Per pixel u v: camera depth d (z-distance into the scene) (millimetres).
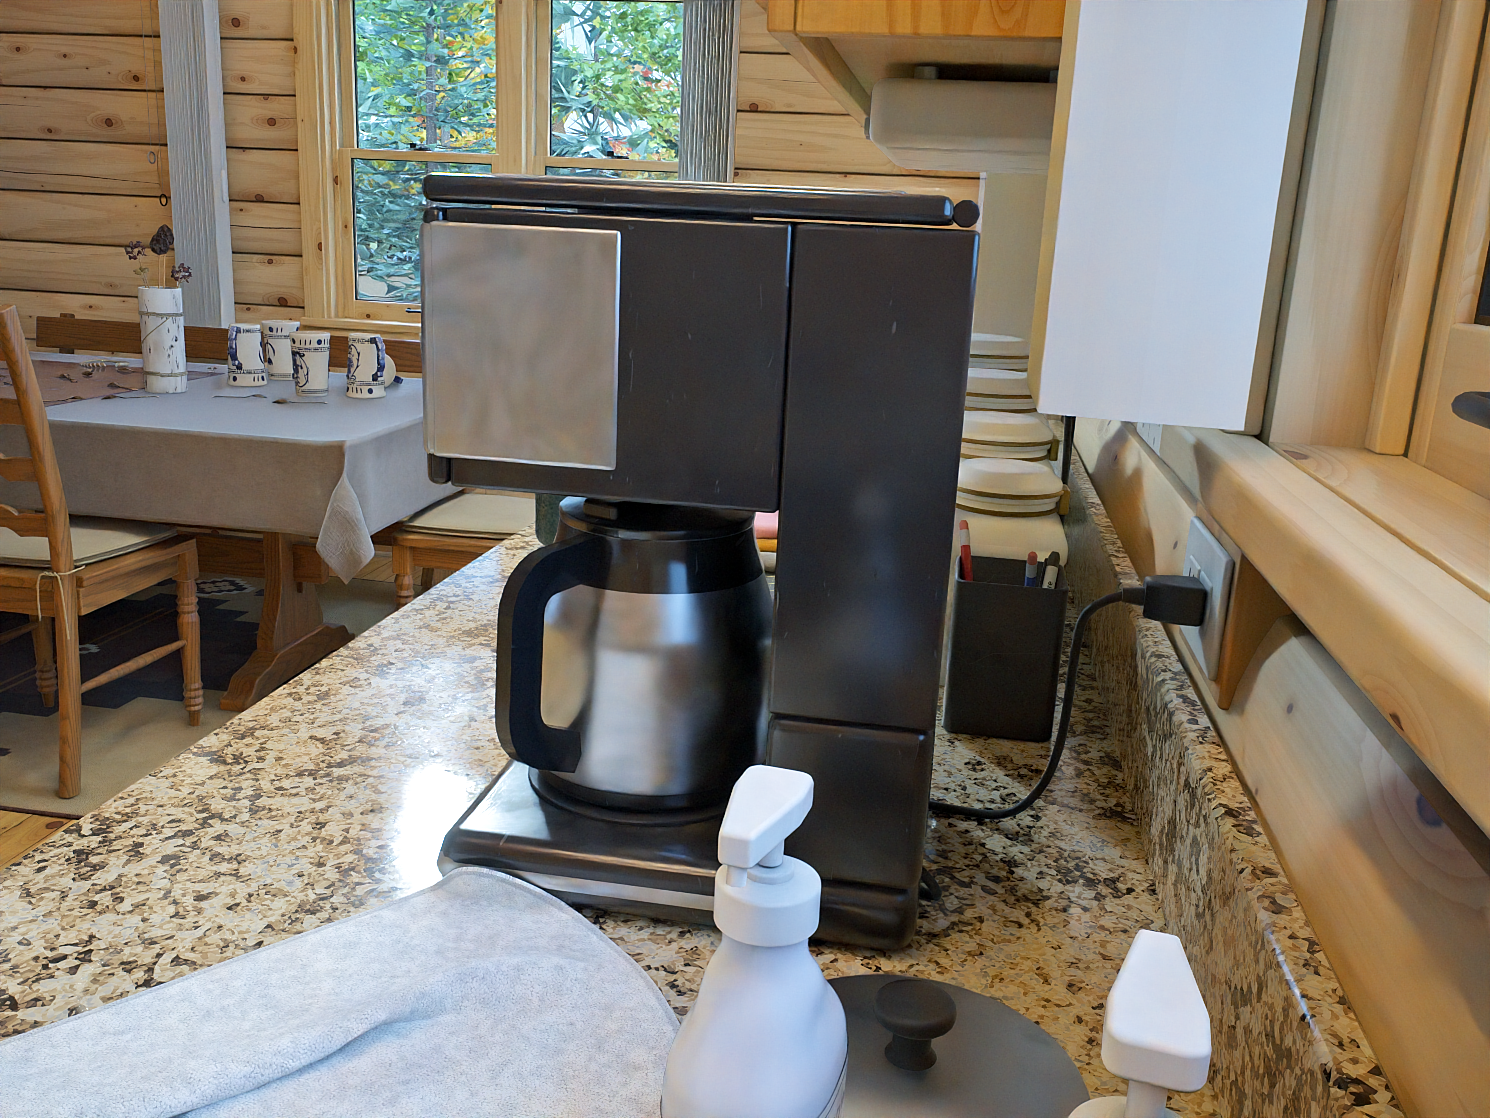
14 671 3425
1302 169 615
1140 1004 282
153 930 623
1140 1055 270
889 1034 536
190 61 4258
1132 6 532
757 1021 384
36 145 4585
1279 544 458
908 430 554
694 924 652
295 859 697
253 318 4596
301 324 4524
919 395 549
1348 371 618
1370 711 534
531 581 612
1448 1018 387
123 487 2855
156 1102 485
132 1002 562
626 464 580
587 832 658
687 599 647
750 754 693
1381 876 459
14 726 3074
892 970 620
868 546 570
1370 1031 434
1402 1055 408
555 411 579
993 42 980
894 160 1342
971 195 4071
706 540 651
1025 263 1846
